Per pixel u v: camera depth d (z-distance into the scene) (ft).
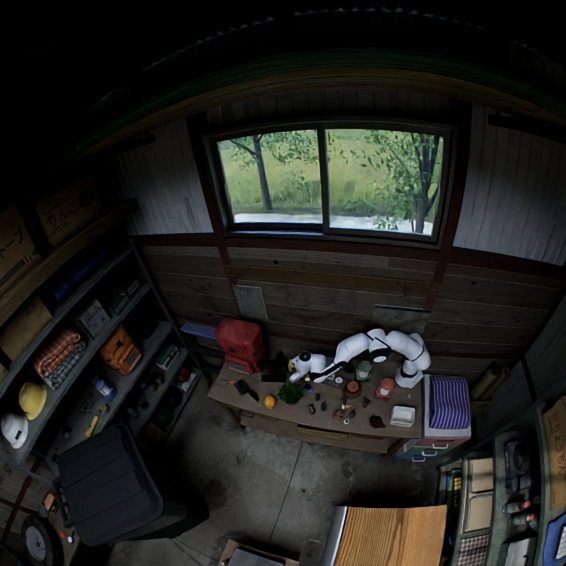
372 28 1.801
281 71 0.995
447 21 1.266
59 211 3.056
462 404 3.968
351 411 4.322
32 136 2.630
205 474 5.616
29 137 2.565
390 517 2.602
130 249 5.055
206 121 3.414
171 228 5.221
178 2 1.223
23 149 2.616
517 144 1.948
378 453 5.562
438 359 4.801
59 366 3.401
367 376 4.873
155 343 6.263
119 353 5.086
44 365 3.096
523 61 1.019
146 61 2.563
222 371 5.736
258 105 3.057
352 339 4.012
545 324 3.070
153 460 3.744
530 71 1.053
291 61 0.830
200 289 5.767
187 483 5.197
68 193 3.150
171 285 6.080
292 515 4.501
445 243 3.186
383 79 1.218
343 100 2.681
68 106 2.561
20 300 2.276
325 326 5.218
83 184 3.415
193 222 4.918
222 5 1.404
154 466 3.513
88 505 1.944
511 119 1.304
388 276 3.940
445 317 4.037
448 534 2.614
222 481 5.441
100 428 4.099
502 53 1.159
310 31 2.078
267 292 5.107
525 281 2.877
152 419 6.498
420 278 3.738
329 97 2.712
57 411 3.943
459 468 4.174
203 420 7.143
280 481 5.368
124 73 2.391
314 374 4.358
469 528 2.094
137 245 5.510
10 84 0.777
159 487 2.877
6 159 2.271
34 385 2.957
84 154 2.049
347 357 4.069
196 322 6.829
